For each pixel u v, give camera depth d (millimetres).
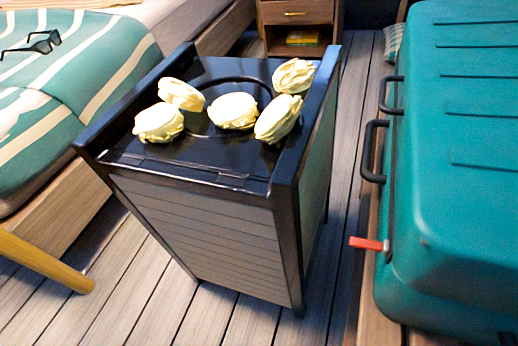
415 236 240
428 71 378
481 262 212
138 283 952
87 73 879
